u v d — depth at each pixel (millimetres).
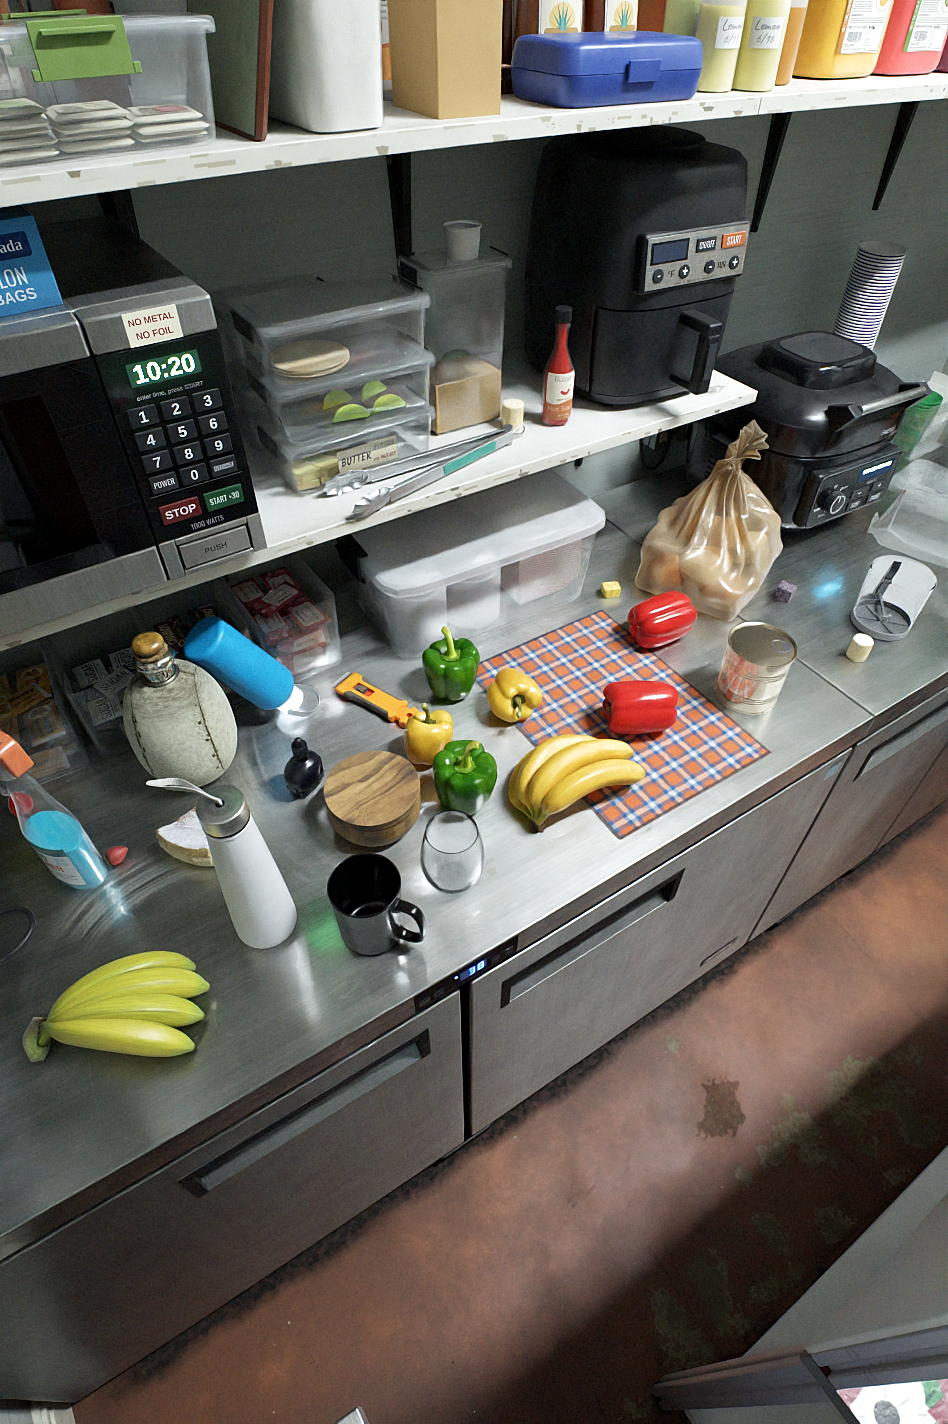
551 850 1022
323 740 1159
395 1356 1304
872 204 1681
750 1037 1694
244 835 781
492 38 741
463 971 921
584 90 806
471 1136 1509
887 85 1020
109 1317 1021
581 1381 1280
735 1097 1606
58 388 689
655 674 1261
